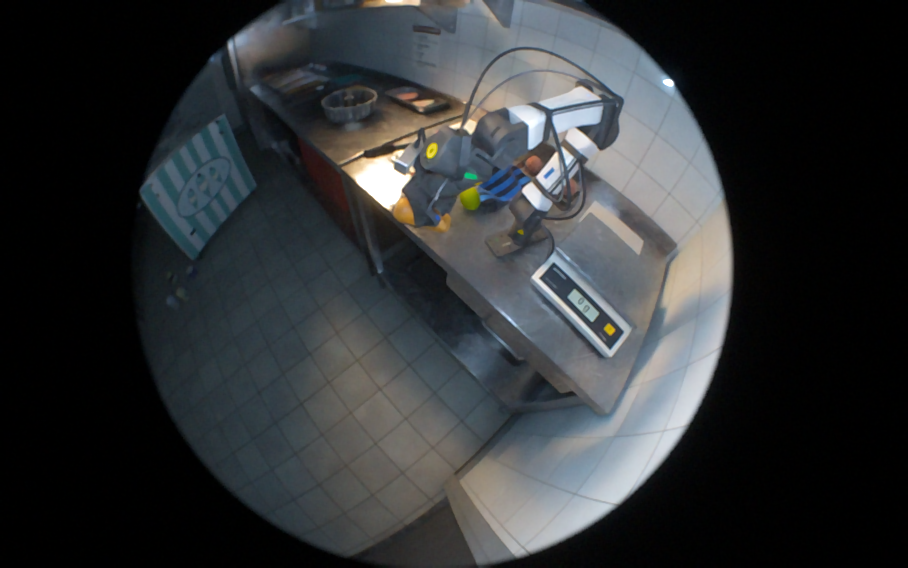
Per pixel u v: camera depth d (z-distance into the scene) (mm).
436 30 898
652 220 710
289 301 1470
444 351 1367
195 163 1240
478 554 307
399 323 1443
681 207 597
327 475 956
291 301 1471
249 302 1440
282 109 1168
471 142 358
